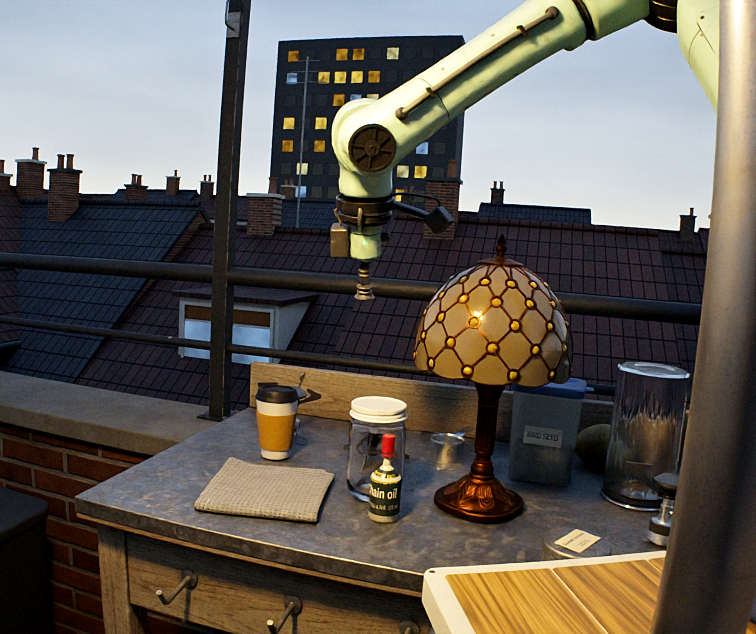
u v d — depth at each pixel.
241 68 1.375
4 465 1.469
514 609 0.405
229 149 1.385
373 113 0.601
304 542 0.676
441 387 1.112
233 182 1.402
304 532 0.701
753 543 0.173
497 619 0.393
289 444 0.931
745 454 0.171
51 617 1.486
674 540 0.189
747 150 0.166
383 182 0.692
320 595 0.686
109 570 0.759
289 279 1.377
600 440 0.947
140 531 0.713
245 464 0.869
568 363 0.729
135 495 0.759
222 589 0.720
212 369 1.450
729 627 0.176
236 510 0.726
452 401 1.109
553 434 0.879
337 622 0.684
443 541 0.700
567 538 0.645
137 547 0.748
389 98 0.603
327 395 1.170
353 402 0.804
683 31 0.518
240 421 1.116
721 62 0.174
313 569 0.655
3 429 1.456
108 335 1.533
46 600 1.239
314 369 1.179
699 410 0.182
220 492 0.767
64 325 1.572
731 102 0.170
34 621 1.197
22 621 1.161
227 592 0.719
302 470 0.866
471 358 0.695
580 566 0.468
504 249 0.764
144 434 1.309
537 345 0.693
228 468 0.843
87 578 1.432
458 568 0.462
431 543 0.693
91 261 1.519
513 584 0.438
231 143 1.382
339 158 0.673
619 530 0.744
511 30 0.576
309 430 1.092
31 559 1.184
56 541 1.447
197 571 0.727
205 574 0.724
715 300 0.177
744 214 0.167
